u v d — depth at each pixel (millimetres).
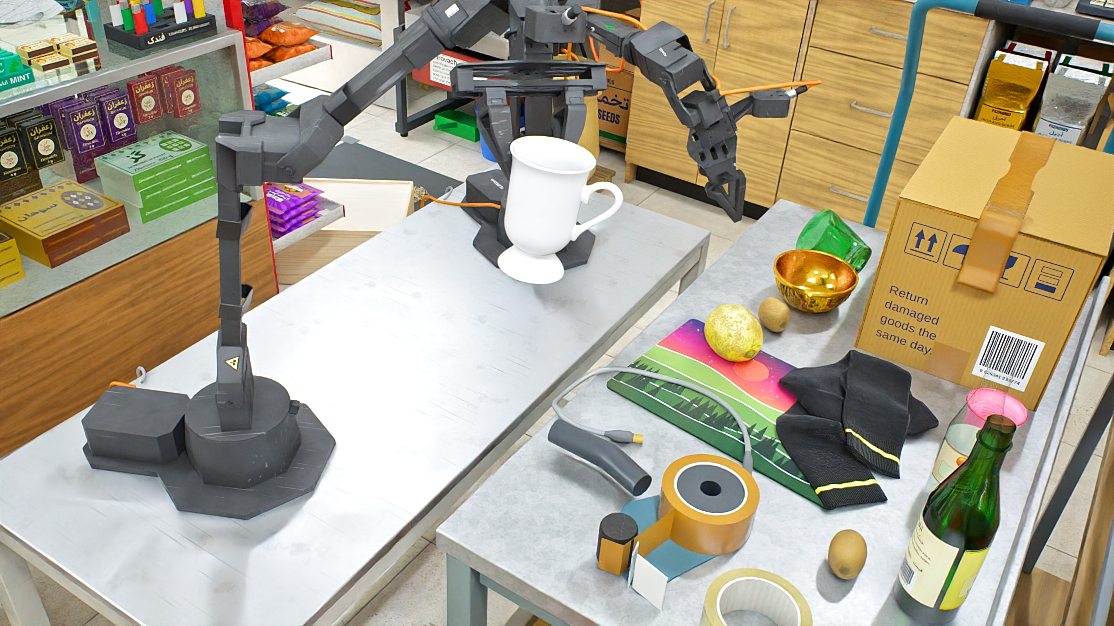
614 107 3564
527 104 1521
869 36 2737
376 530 1103
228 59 2058
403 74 934
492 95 889
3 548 1169
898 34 2690
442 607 1885
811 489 1113
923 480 1142
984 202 1223
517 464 1123
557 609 973
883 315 1315
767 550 1036
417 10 3444
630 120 3320
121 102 1920
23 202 1974
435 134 3729
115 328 1970
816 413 1196
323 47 2269
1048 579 1714
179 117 2051
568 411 1208
